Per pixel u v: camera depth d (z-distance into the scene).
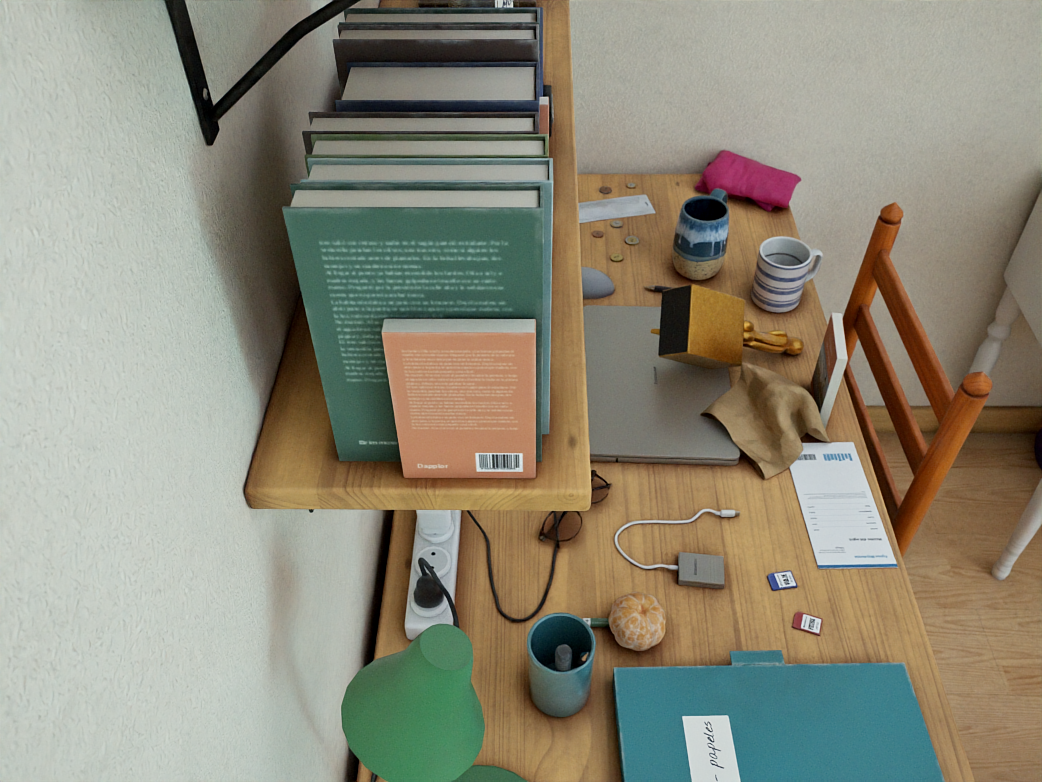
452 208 0.538
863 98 1.751
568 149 0.993
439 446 0.660
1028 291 1.902
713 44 1.682
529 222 0.544
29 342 0.399
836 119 1.782
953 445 1.267
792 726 1.035
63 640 0.429
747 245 1.682
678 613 1.164
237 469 0.672
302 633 0.860
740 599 1.177
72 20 0.436
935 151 1.827
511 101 0.653
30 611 0.402
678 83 1.735
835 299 2.089
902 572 1.203
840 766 1.004
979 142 1.813
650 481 1.310
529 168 0.572
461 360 0.601
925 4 1.629
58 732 0.426
